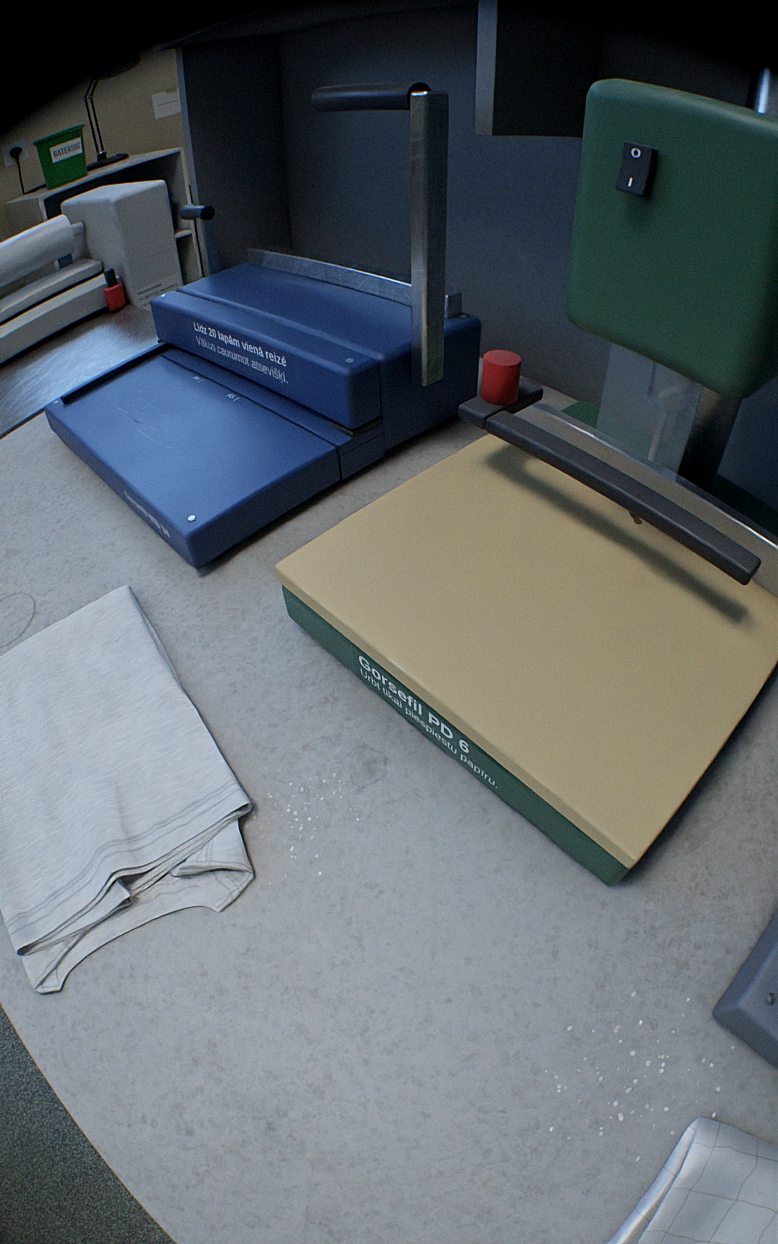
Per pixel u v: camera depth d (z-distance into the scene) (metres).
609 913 0.337
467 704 0.340
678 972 0.316
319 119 0.531
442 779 0.383
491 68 0.275
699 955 0.321
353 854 0.356
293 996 0.310
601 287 0.273
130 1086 0.273
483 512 0.425
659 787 0.314
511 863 0.354
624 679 0.350
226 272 0.619
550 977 0.318
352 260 0.692
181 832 0.350
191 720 0.389
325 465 0.498
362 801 0.374
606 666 0.355
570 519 0.424
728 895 0.340
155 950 0.319
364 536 0.410
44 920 0.313
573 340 0.572
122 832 0.344
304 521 0.507
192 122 0.483
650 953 0.323
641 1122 0.270
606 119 0.194
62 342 0.788
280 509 0.492
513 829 0.365
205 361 0.598
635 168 0.203
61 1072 0.271
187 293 0.590
